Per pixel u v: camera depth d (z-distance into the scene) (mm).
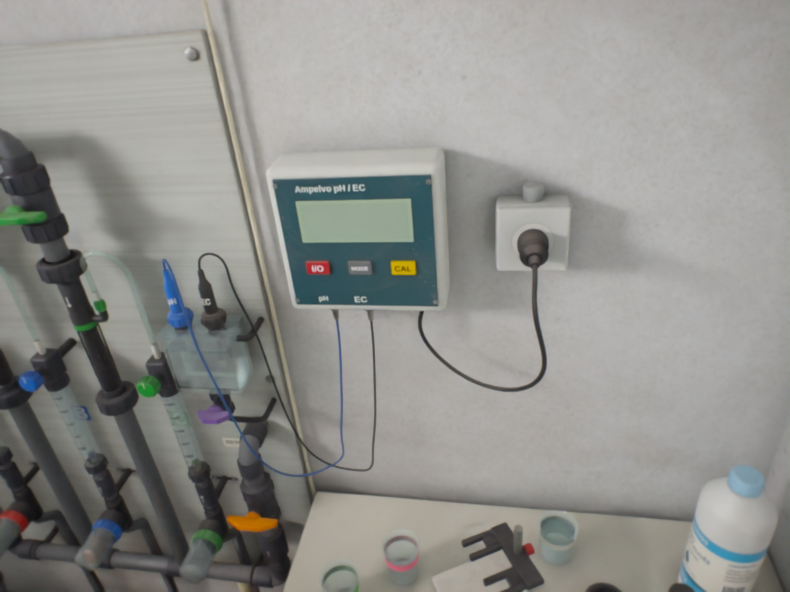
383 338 890
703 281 752
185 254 860
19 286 951
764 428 851
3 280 951
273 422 1009
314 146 752
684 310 777
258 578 1126
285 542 1077
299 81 712
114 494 1085
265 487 987
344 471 1059
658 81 643
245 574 1136
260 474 976
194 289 891
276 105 733
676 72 635
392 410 962
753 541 720
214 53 696
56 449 1158
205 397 1007
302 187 702
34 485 1236
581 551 916
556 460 954
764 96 632
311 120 735
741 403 836
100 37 728
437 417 952
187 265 870
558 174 714
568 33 634
